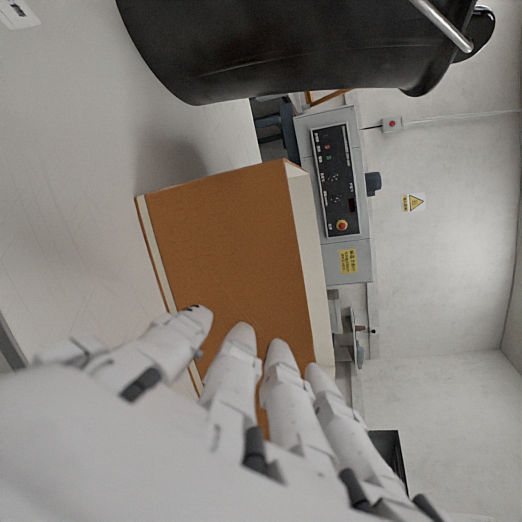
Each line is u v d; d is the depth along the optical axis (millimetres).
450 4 123
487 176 1693
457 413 1693
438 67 171
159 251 192
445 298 2124
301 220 361
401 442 1632
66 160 130
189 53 191
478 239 1877
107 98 160
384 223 2041
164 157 227
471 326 2147
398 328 2343
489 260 1906
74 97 132
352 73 207
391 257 2125
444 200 1852
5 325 91
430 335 2285
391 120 1695
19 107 99
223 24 165
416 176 1848
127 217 178
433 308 2186
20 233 103
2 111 91
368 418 1912
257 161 539
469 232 1880
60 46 118
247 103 515
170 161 236
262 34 171
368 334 2444
